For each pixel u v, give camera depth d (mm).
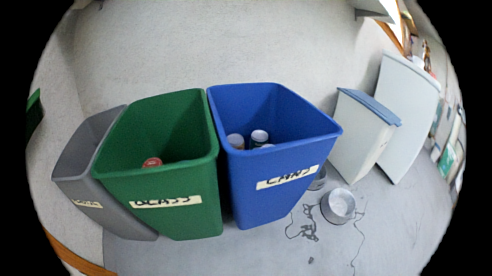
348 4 376
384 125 440
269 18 419
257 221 495
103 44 250
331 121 339
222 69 508
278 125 610
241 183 297
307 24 458
